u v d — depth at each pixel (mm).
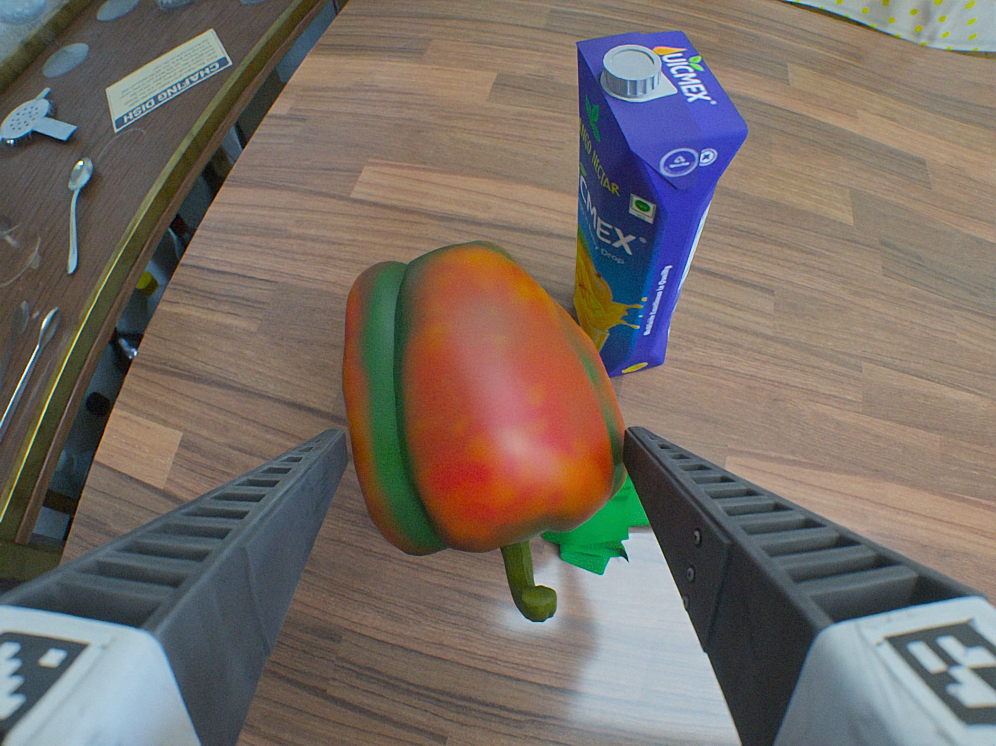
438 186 331
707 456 267
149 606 67
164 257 1120
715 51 379
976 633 53
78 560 73
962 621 55
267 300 307
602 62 148
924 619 56
